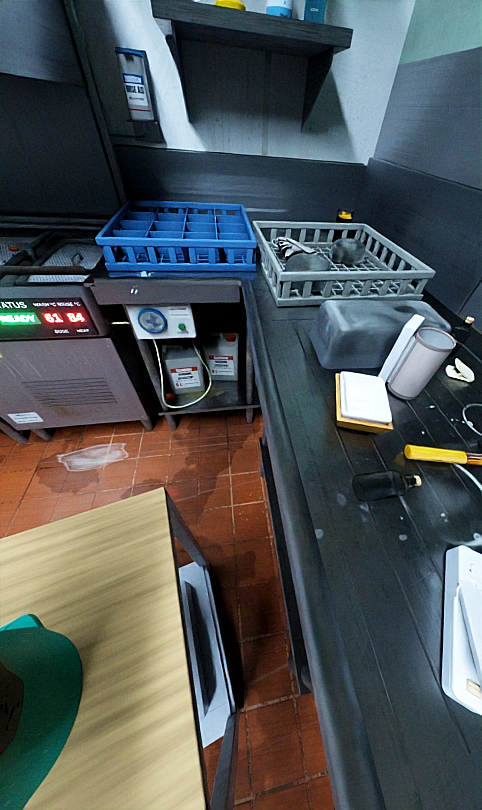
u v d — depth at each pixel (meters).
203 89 0.988
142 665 0.316
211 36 0.819
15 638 0.284
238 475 1.309
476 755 0.238
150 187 1.151
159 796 0.257
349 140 1.166
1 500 1.151
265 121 1.076
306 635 0.288
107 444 1.374
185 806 0.255
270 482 0.969
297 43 0.795
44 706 0.258
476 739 0.245
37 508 1.139
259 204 1.265
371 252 1.080
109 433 1.419
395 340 0.565
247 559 1.065
